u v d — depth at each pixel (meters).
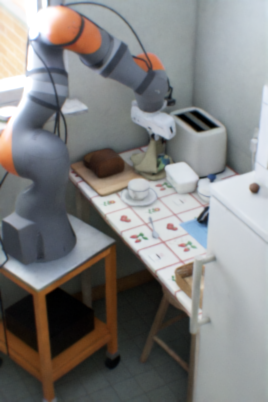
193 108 2.883
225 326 1.958
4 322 2.618
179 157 2.824
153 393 2.870
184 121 2.789
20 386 2.895
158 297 3.348
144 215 2.594
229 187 1.823
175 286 2.274
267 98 1.694
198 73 2.931
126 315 3.247
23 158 2.339
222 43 2.721
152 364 3.001
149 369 2.977
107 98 2.821
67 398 2.846
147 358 3.029
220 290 1.929
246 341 1.877
